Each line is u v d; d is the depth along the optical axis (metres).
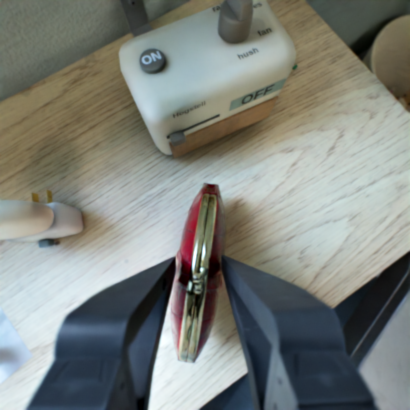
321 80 0.251
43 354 0.200
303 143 0.237
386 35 0.693
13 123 0.243
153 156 0.235
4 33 0.213
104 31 0.264
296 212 0.223
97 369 0.059
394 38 0.719
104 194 0.227
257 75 0.164
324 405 0.052
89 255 0.216
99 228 0.221
